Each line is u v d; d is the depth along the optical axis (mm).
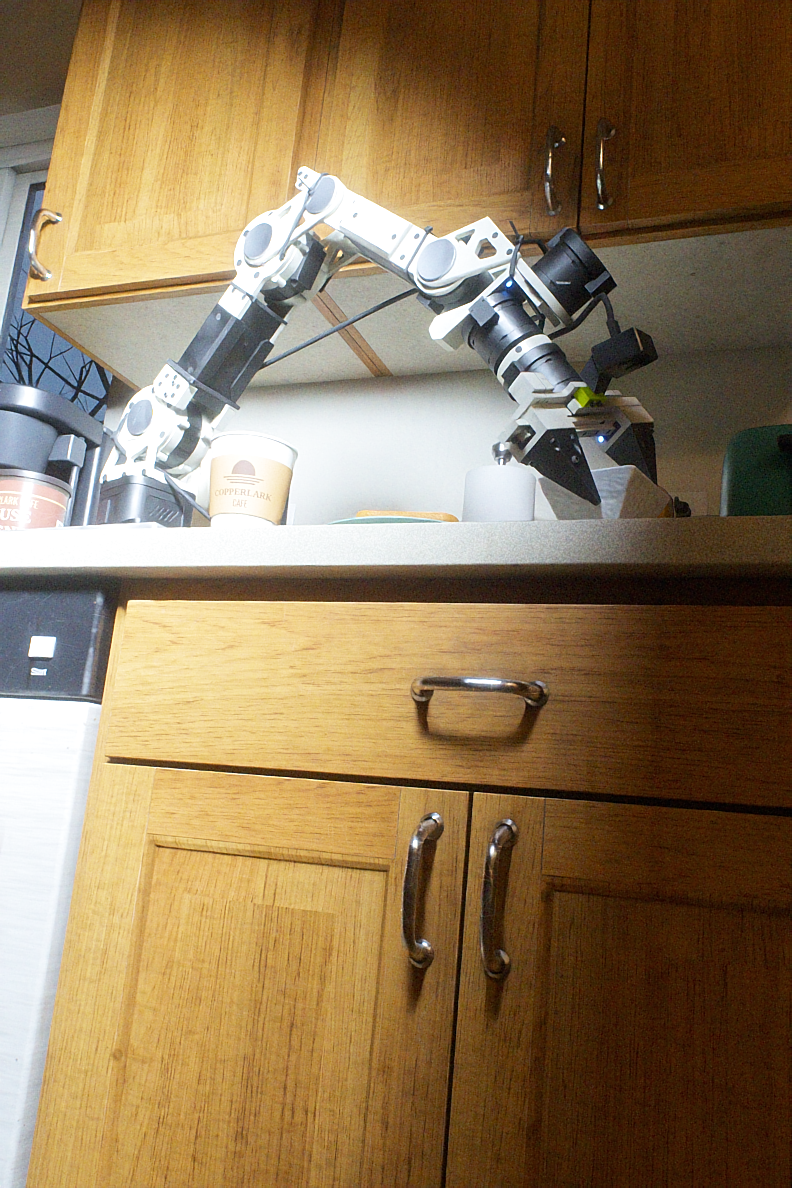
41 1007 877
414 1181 724
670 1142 675
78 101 1541
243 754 856
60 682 943
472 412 1553
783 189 1110
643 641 763
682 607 760
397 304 1389
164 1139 797
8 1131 851
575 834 745
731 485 1030
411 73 1333
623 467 806
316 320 1456
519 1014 727
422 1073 740
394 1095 743
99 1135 815
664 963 704
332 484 1608
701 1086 677
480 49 1303
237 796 849
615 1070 698
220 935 824
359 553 841
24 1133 857
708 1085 676
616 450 903
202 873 848
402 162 1301
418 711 812
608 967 716
